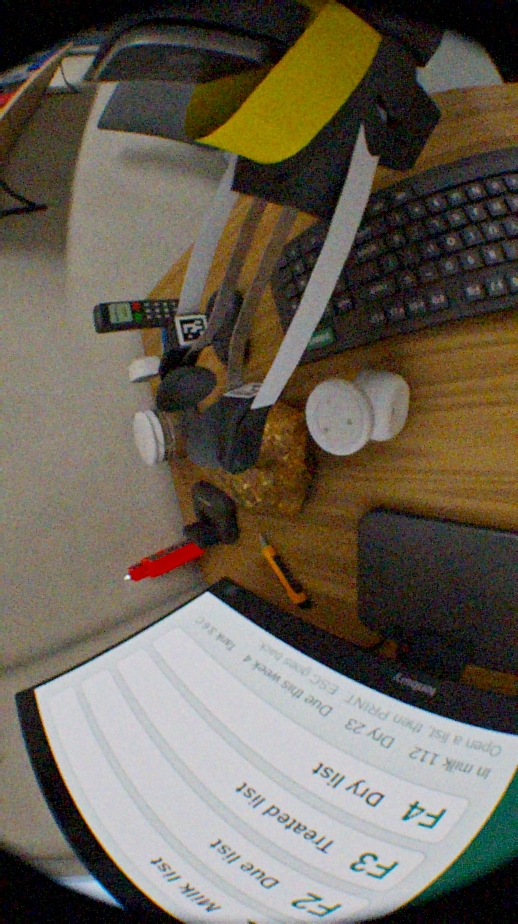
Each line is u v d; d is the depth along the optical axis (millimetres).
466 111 67
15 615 437
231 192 101
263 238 299
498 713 101
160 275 665
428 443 241
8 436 456
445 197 136
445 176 122
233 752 133
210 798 94
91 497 587
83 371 563
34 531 494
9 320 426
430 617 258
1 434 445
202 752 133
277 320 328
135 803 81
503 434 186
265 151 56
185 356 165
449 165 115
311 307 92
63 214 448
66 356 533
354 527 331
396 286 199
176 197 656
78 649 505
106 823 55
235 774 114
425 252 169
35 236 416
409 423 250
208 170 713
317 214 76
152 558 557
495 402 185
